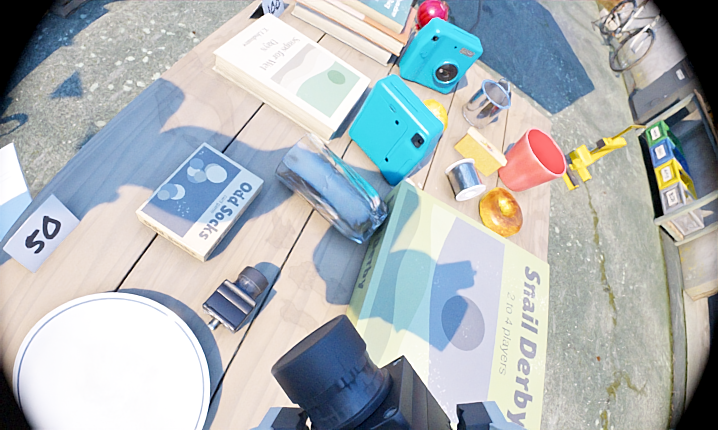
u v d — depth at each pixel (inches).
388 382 4.48
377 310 14.96
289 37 21.22
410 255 16.84
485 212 22.86
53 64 43.89
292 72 20.07
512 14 119.25
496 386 15.82
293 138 19.87
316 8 23.22
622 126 121.45
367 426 3.88
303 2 23.00
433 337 15.53
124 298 12.68
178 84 18.22
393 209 17.58
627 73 160.87
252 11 22.86
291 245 17.20
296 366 4.11
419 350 15.00
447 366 15.23
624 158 109.28
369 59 25.65
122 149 15.59
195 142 17.29
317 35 24.43
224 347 14.17
